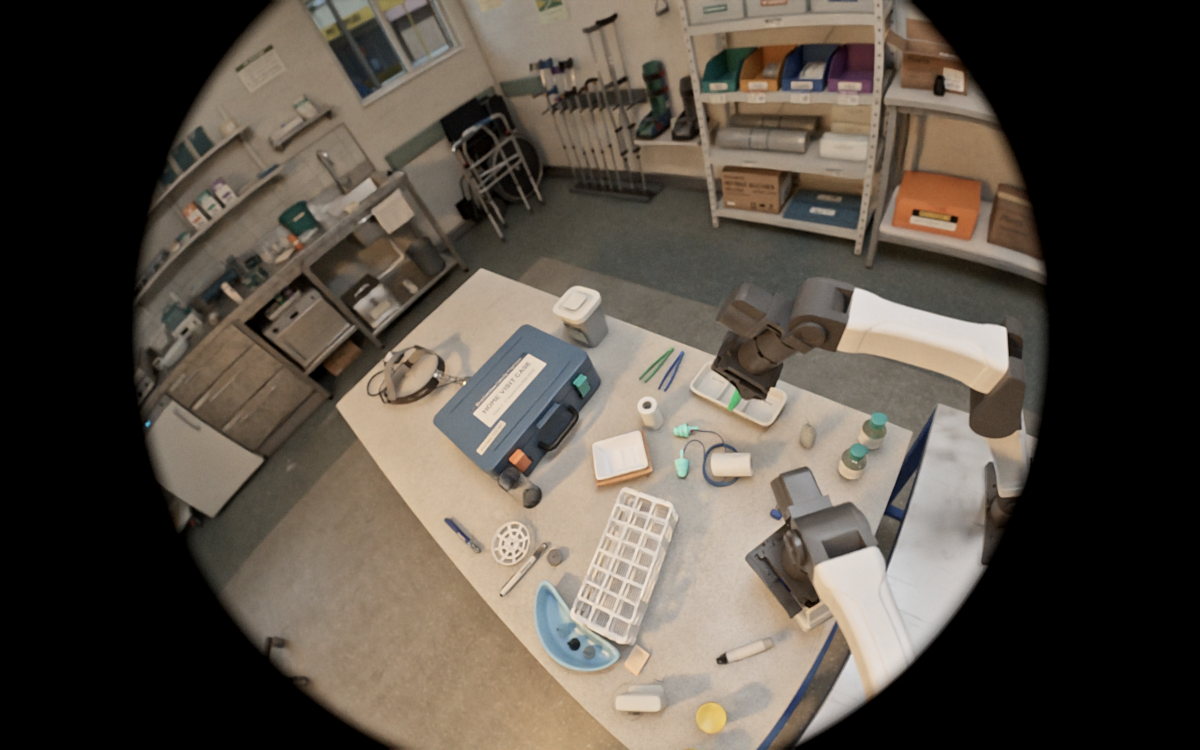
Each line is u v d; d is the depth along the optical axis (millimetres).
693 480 809
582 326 1064
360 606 1648
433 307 3066
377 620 1584
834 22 1369
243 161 2323
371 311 2806
